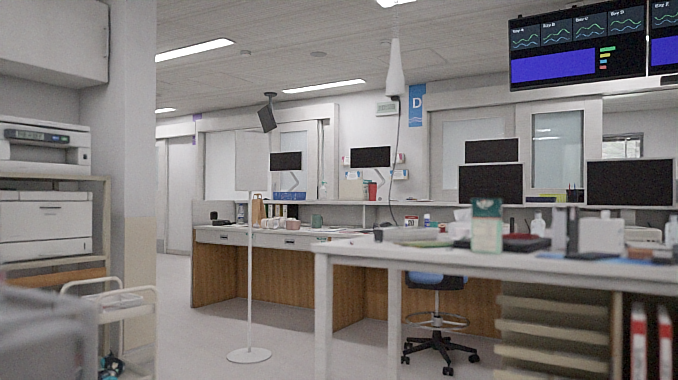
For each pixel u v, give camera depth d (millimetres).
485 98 5440
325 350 1718
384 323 3931
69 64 2698
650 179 2848
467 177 3448
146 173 2968
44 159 2544
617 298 1269
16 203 2266
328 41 4443
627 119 7897
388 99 6231
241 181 3022
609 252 1456
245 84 6125
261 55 4890
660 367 1168
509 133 5399
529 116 5239
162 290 5277
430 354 3155
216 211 4704
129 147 2865
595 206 3000
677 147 7528
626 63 3303
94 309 735
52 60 2617
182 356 3090
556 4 3573
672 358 1465
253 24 4017
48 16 2598
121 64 2862
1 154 2246
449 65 5222
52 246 2410
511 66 3709
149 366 2904
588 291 1516
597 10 3358
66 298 762
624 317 1535
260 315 4178
